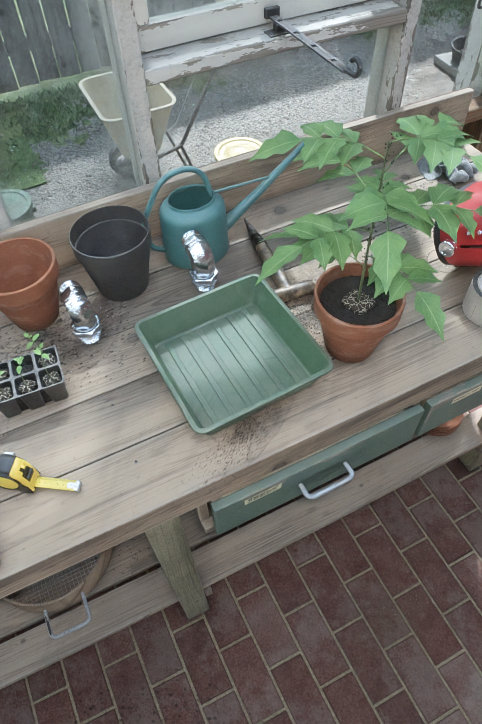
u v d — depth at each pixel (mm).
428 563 1656
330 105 3303
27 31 3239
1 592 838
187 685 1479
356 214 681
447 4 4204
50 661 1327
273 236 903
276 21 1054
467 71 2617
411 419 1046
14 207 2387
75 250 1004
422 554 1673
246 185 1245
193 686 1480
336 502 1554
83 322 998
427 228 743
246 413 881
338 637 1539
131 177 2912
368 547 1692
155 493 865
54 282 1001
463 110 1381
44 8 3191
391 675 1476
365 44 3814
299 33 1019
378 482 1587
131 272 1046
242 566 1455
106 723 1429
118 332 1073
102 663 1521
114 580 1442
